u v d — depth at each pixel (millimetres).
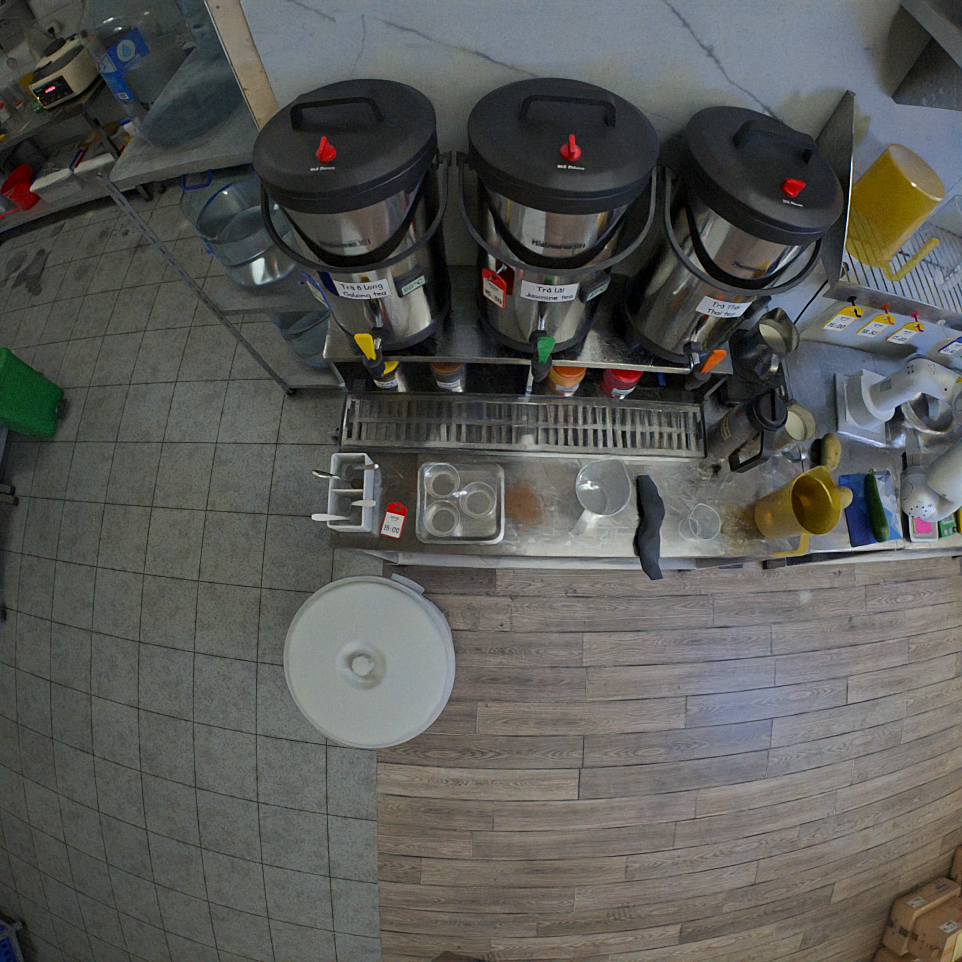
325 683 1177
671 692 1706
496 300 739
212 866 1469
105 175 726
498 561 1655
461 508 1056
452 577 1805
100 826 1463
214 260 2156
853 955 1308
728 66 499
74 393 1974
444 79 569
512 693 1704
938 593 1791
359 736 1152
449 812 1584
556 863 1533
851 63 429
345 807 1576
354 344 939
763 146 500
